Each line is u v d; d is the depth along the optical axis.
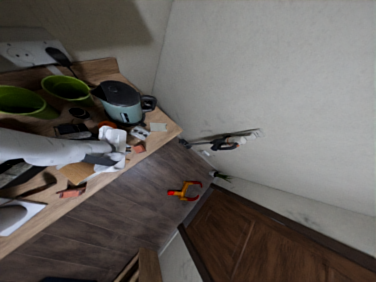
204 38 0.396
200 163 1.746
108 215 1.063
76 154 0.183
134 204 1.191
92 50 0.355
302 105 0.397
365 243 0.615
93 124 0.428
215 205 1.390
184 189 1.458
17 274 0.763
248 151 0.856
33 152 0.125
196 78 0.560
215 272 0.851
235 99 0.534
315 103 0.371
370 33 0.225
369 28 0.221
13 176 0.268
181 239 1.245
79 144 0.193
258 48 0.338
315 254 0.674
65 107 0.391
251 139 0.625
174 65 0.570
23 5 0.209
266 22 0.288
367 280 0.530
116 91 0.282
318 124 0.419
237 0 0.285
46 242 0.846
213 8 0.321
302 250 0.714
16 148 0.111
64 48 0.282
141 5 0.320
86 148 0.201
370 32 0.224
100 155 0.234
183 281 0.910
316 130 0.441
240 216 1.110
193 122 0.969
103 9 0.280
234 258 0.861
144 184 1.268
